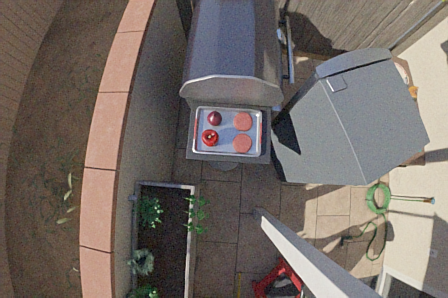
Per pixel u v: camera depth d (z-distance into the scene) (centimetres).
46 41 201.3
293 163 122.5
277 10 82.5
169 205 99.7
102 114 81.6
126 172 89.6
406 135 62.5
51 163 174.6
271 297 133.1
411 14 98.1
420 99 131.4
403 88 65.8
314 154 90.8
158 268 94.3
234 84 70.5
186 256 95.6
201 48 71.7
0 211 156.6
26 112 184.2
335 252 161.8
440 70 103.2
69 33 201.7
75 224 165.3
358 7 115.1
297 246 67.8
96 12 206.4
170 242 96.7
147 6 91.7
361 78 65.9
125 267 86.8
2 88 152.7
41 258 157.5
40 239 161.1
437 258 94.4
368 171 60.3
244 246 163.3
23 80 185.6
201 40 72.7
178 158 175.1
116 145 79.4
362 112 63.6
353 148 61.5
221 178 172.5
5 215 163.3
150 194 100.5
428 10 85.1
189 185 97.8
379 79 66.1
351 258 160.5
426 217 117.5
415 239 124.6
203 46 71.4
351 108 63.8
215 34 69.6
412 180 140.6
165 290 92.4
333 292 37.5
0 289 123.2
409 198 141.6
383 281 150.7
